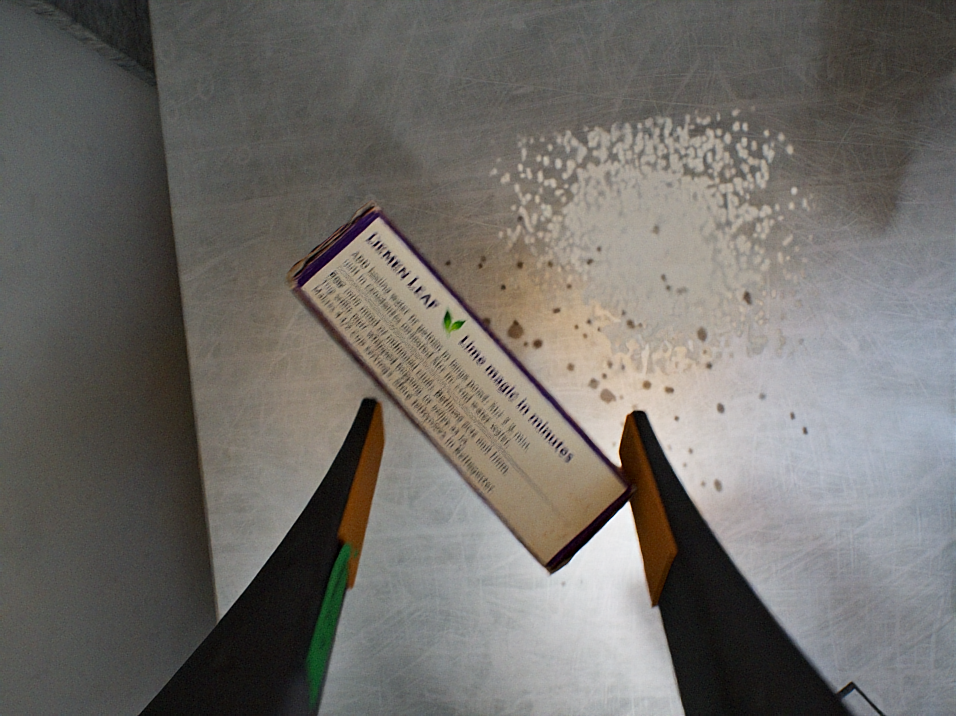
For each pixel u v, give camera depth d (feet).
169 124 0.878
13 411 0.885
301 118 0.853
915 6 0.748
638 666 0.826
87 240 1.071
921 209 0.757
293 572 0.305
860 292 0.770
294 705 0.260
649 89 0.792
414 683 0.867
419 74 0.829
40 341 0.946
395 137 0.837
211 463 0.892
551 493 0.388
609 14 0.794
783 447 0.790
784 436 0.789
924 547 0.773
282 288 0.867
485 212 0.826
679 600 0.315
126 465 1.118
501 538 0.842
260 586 0.297
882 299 0.767
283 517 0.882
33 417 0.920
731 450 0.798
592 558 0.828
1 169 0.903
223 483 0.891
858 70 0.759
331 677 0.883
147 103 1.290
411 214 0.839
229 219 0.873
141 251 1.222
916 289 0.762
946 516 0.769
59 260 1.001
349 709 0.882
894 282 0.764
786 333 0.783
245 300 0.875
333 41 0.842
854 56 0.759
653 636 0.822
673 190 0.792
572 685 0.839
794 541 0.793
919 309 0.762
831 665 0.794
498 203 0.823
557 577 0.835
